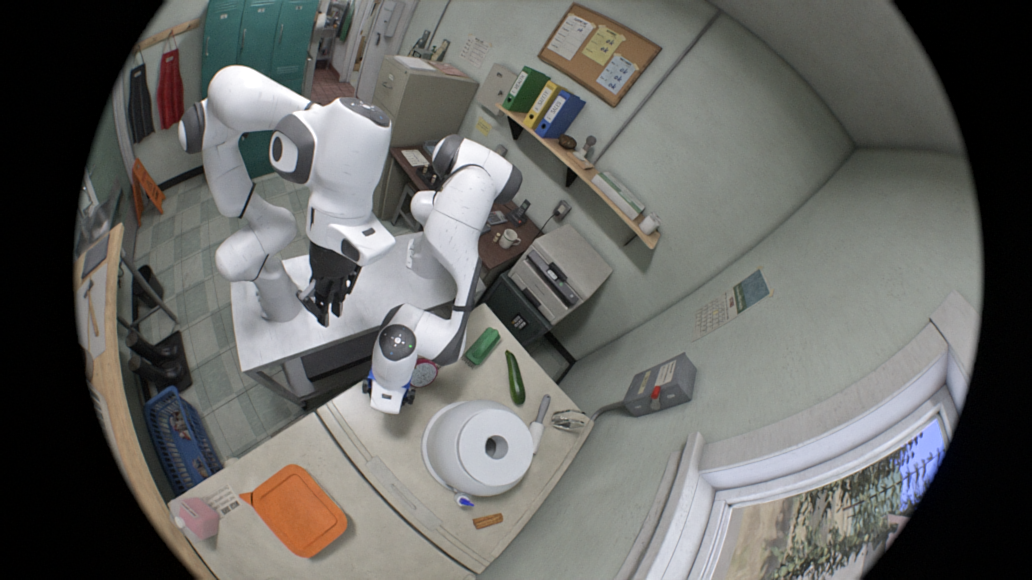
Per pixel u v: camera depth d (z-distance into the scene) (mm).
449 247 469
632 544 337
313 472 388
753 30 600
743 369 570
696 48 852
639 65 1054
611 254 1635
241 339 504
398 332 426
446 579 352
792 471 252
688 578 211
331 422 495
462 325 518
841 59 250
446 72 1490
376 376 449
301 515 258
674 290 1463
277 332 599
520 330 1697
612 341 1881
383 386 454
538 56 1327
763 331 607
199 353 724
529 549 489
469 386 768
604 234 1612
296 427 431
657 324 1449
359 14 2266
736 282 1002
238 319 524
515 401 781
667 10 817
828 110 554
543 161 1659
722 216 1146
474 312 942
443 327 521
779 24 410
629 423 818
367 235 285
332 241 262
